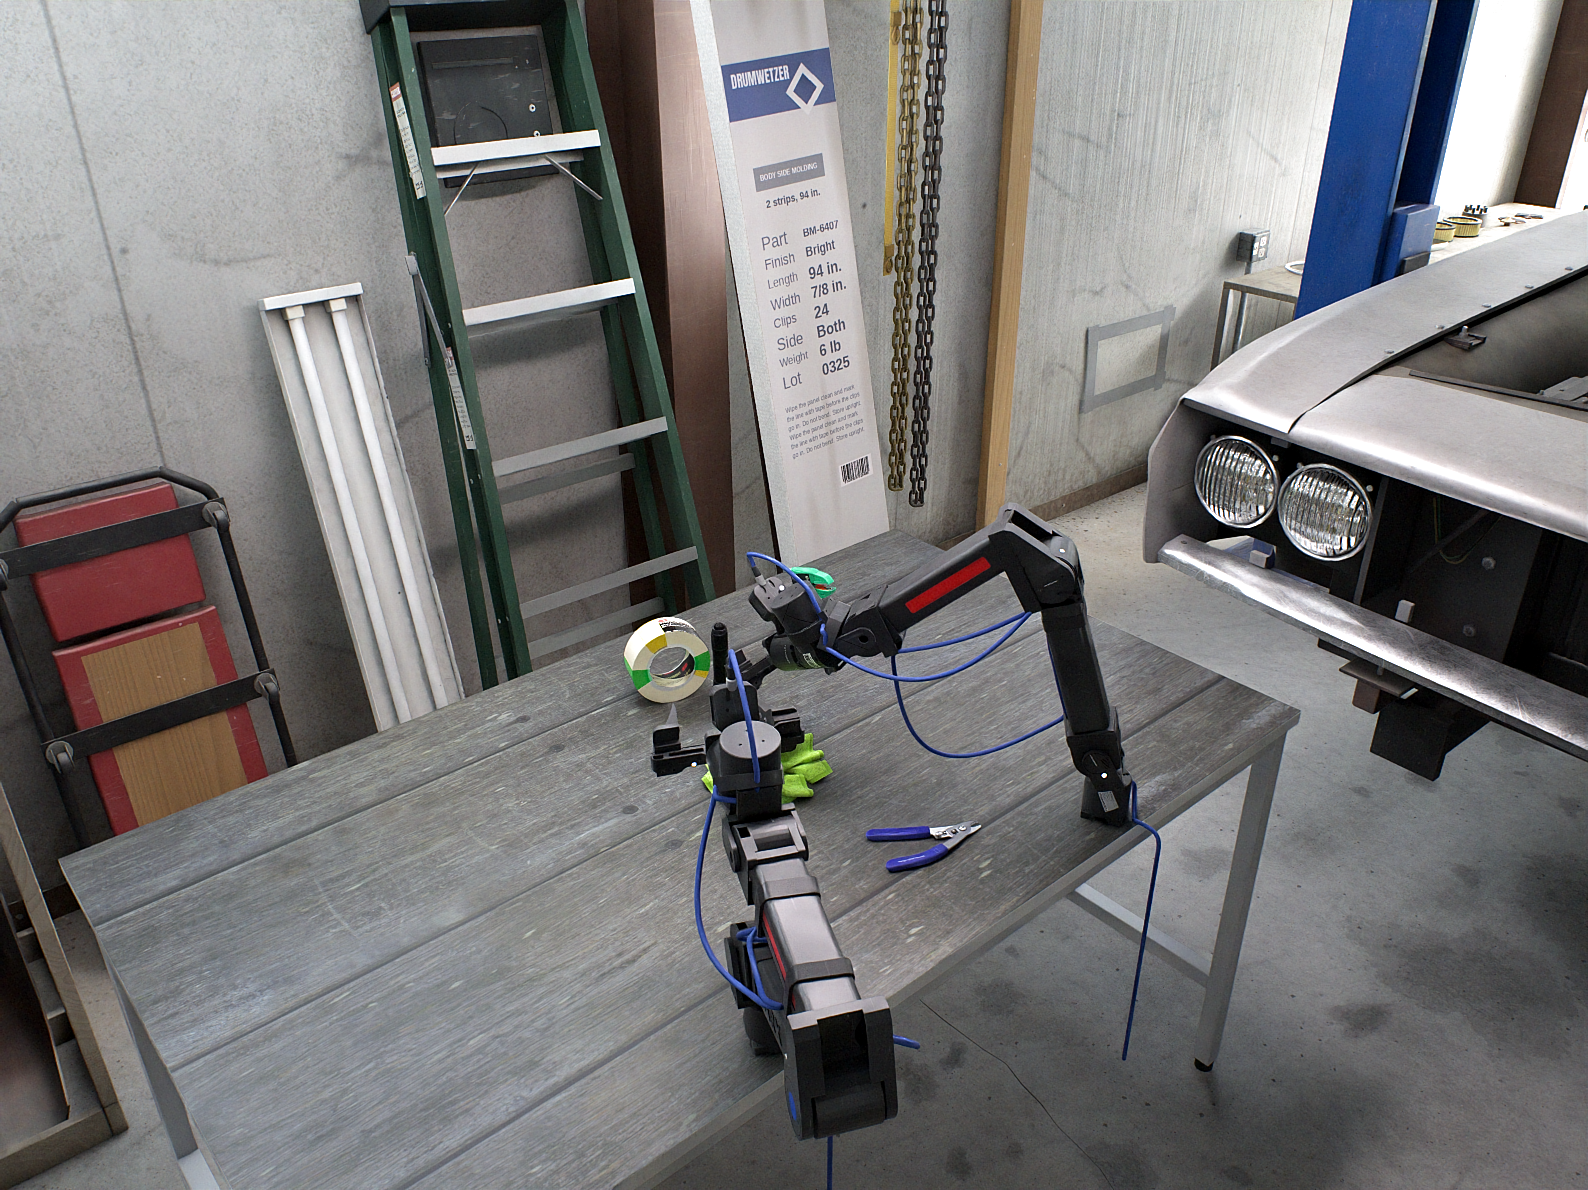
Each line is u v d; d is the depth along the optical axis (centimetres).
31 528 227.0
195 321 237.7
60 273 220.7
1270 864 274.2
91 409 231.6
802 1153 210.6
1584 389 203.4
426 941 148.5
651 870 159.3
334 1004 139.9
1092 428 431.9
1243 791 297.2
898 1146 211.7
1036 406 408.0
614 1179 120.1
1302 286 361.7
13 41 205.0
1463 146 521.3
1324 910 261.4
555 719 189.8
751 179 241.8
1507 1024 234.1
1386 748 207.1
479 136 246.9
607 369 299.3
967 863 160.1
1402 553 202.1
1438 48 337.9
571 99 256.3
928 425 378.0
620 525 319.2
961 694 195.1
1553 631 198.2
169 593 242.7
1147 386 441.8
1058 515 434.5
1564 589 195.0
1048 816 168.4
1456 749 311.6
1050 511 430.7
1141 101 384.7
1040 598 152.2
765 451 265.9
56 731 249.3
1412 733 202.6
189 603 245.3
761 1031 132.1
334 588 275.8
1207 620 369.9
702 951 146.7
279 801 172.5
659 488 311.2
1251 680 340.6
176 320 235.5
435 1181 120.1
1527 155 559.9
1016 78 341.9
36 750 248.3
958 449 391.1
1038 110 358.9
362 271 254.4
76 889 157.0
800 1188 204.8
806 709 191.7
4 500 228.0
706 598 284.1
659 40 245.5
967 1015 237.0
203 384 242.6
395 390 268.0
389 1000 140.4
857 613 161.2
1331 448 185.1
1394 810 290.5
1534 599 196.3
